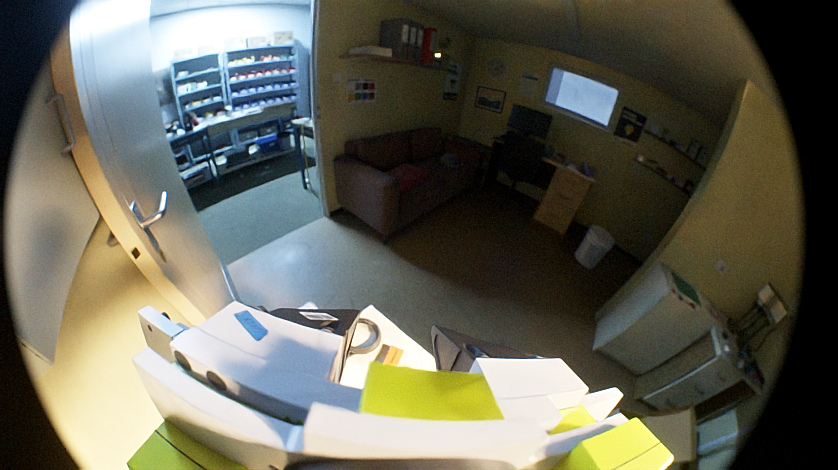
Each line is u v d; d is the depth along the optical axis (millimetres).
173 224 474
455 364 83
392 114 1894
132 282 270
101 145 129
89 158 106
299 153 2083
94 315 116
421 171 1715
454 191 2183
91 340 89
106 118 137
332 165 1712
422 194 1664
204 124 1898
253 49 2616
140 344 206
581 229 2302
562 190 1862
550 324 1276
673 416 405
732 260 387
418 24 1216
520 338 1199
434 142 2145
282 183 2438
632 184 1650
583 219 2254
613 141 1634
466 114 2736
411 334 1201
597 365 996
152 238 283
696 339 474
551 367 64
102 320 130
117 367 118
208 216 1821
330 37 1071
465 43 2010
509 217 2294
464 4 1108
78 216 93
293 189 2340
